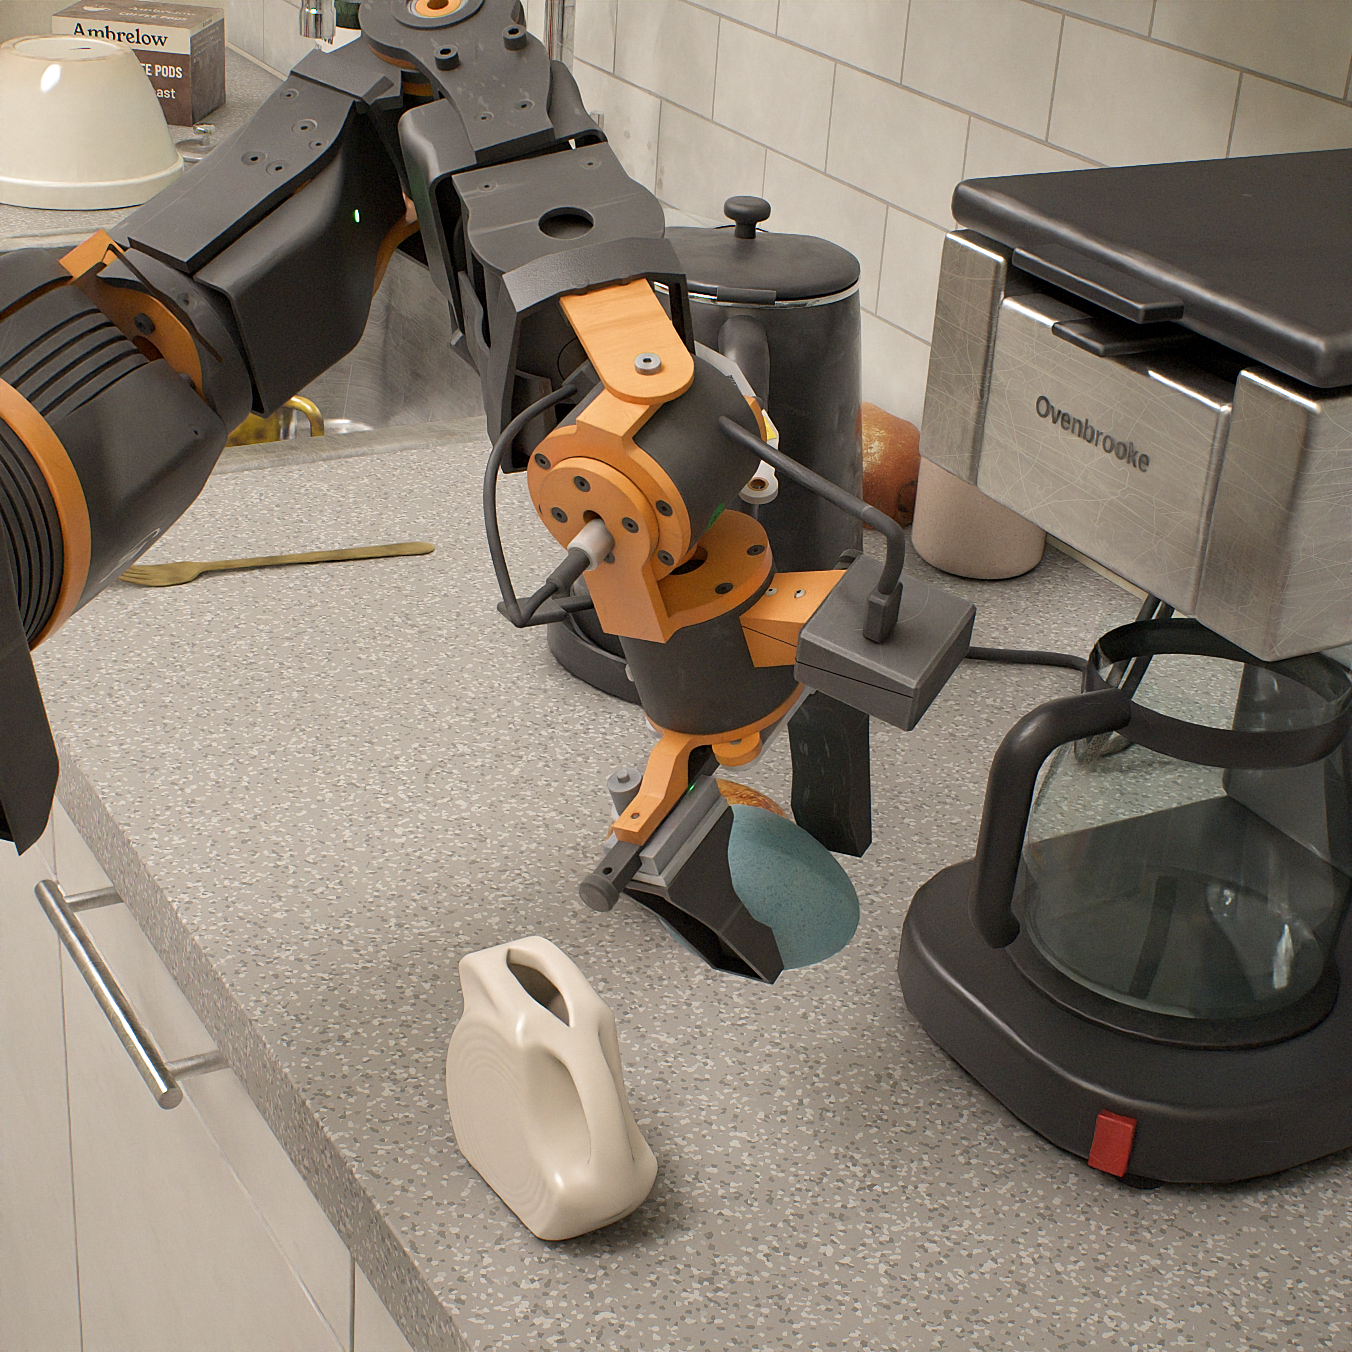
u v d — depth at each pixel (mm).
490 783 1136
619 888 757
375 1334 1003
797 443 1179
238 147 821
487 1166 860
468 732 1181
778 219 1666
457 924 1022
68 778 1145
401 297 1956
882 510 1446
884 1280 833
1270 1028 915
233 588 1315
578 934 1021
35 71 1945
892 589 712
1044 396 842
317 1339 1077
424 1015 959
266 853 1063
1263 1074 892
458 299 831
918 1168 891
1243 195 873
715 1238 847
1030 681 1279
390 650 1259
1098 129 1355
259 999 961
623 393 709
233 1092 1130
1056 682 1280
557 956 854
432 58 830
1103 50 1340
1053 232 824
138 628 1261
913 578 744
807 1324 810
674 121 1768
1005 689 1268
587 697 1225
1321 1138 895
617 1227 849
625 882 759
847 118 1571
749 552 761
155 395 751
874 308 1581
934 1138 909
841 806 859
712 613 747
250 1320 1171
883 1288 829
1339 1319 831
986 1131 915
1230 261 790
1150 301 766
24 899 1462
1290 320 736
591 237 764
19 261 747
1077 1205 878
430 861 1067
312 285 805
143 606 1286
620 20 1814
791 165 1640
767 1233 852
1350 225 844
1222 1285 843
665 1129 902
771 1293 823
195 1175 1216
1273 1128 879
